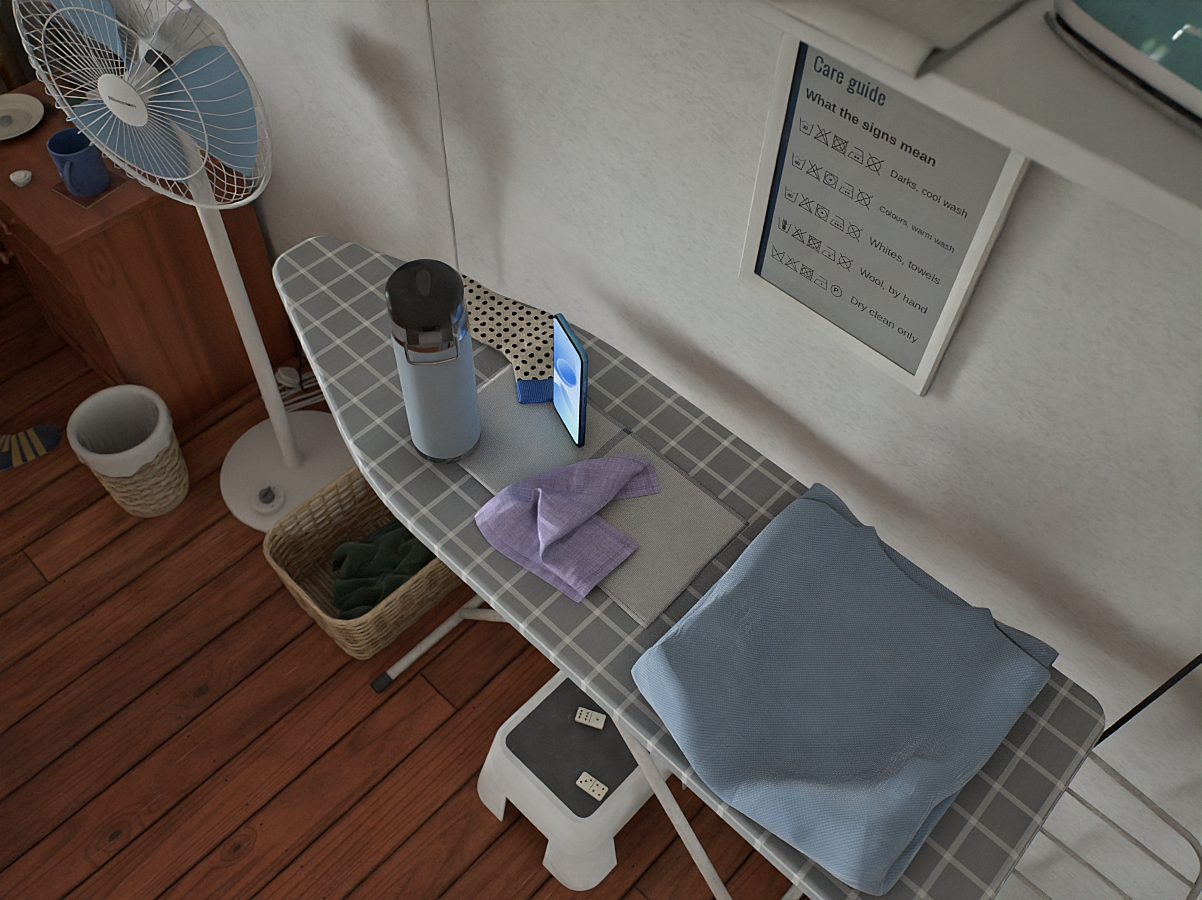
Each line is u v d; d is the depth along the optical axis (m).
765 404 1.268
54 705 1.872
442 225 1.588
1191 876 1.212
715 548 1.110
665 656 0.958
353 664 1.949
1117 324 0.853
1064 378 0.924
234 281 1.731
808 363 1.165
